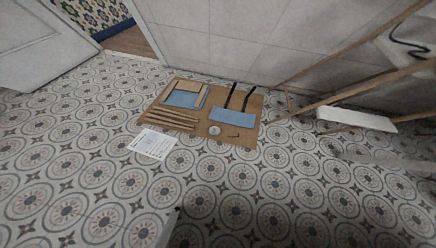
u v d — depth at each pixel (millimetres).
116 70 908
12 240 400
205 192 518
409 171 645
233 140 657
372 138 746
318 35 478
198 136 661
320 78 708
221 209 490
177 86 808
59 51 781
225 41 609
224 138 660
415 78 487
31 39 667
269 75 790
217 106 782
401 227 504
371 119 425
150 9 536
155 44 746
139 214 461
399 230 498
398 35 417
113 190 497
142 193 499
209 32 581
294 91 905
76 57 873
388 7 356
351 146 702
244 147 647
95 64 927
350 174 611
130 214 459
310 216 500
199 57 778
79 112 685
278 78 799
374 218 514
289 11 422
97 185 502
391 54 297
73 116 668
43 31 697
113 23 1153
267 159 620
